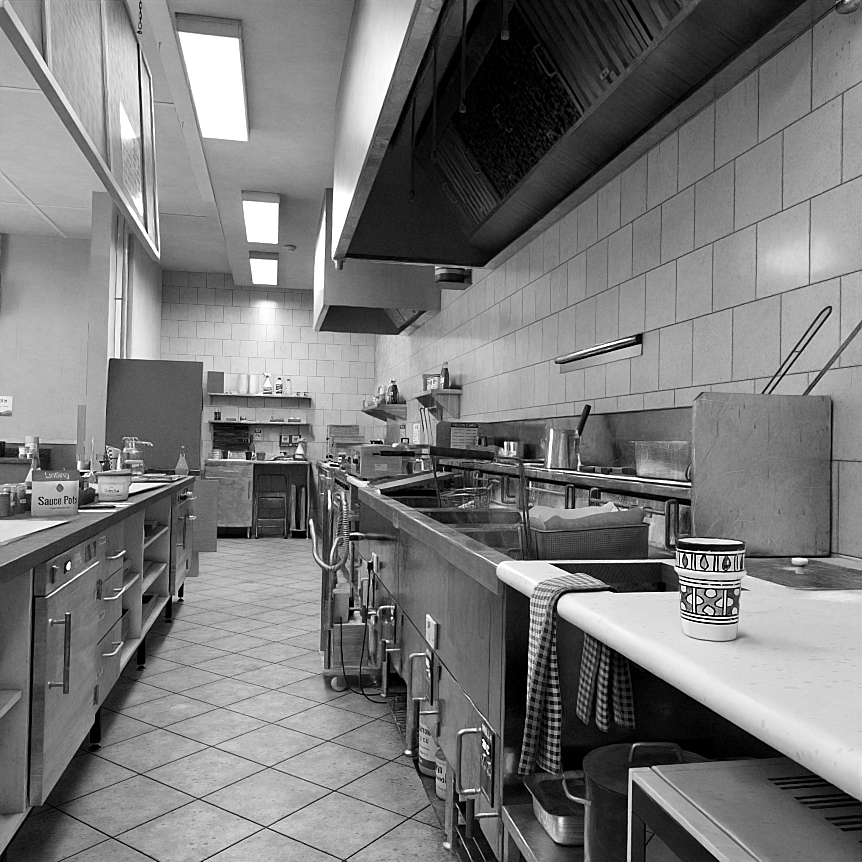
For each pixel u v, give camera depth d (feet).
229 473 29.178
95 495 11.532
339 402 31.593
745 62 6.577
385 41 7.420
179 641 14.381
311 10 11.033
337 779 8.653
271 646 14.164
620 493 7.514
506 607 5.097
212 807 7.935
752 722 2.339
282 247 24.645
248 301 30.946
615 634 3.292
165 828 7.490
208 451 30.568
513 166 11.321
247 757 9.200
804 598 3.965
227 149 16.397
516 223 12.648
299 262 26.674
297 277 29.137
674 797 3.049
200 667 12.775
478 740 5.662
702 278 7.429
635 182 8.878
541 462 10.276
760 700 2.364
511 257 13.525
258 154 16.648
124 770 8.771
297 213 20.918
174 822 7.610
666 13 7.054
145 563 14.233
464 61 8.788
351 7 10.935
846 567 4.975
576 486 8.648
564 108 9.347
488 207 12.942
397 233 14.250
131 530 11.563
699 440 5.397
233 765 8.968
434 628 7.131
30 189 20.699
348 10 11.013
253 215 20.290
